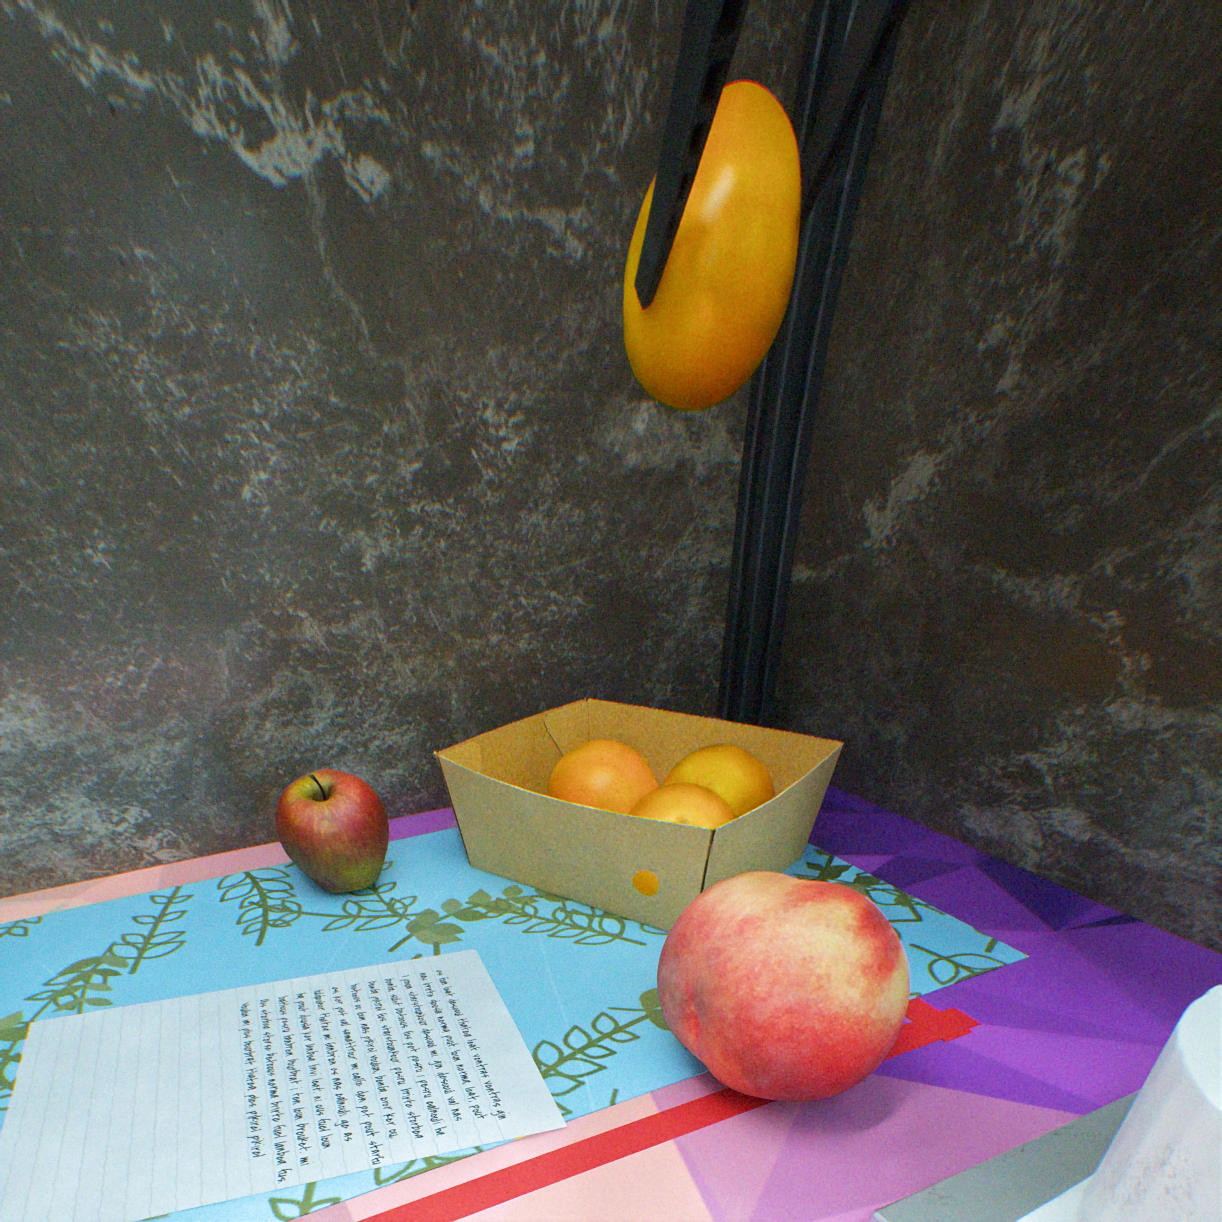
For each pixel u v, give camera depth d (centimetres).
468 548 50.8
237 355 42.0
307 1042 38.1
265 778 53.0
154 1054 37.6
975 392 45.1
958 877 49.3
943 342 46.0
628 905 45.5
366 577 49.3
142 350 40.8
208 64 39.1
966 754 50.8
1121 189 40.3
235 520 45.1
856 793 59.2
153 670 47.1
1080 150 41.4
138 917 47.7
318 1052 37.5
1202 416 38.5
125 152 38.9
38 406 40.3
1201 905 42.3
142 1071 36.7
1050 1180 29.5
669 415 51.8
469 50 42.0
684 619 59.6
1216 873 41.3
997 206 43.7
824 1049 29.6
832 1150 32.2
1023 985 40.5
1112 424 40.7
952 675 50.0
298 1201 30.6
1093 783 44.9
